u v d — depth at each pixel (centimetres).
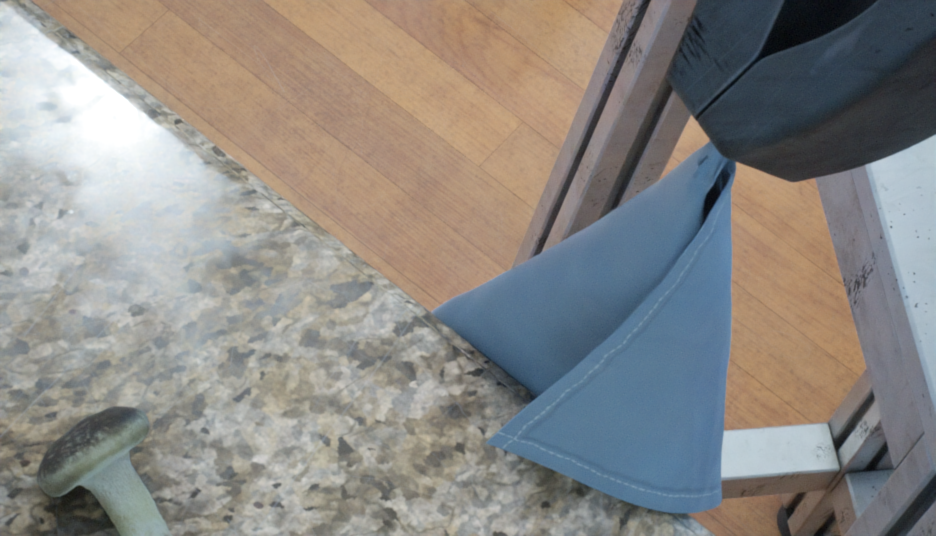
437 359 88.0
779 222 203.8
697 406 84.0
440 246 197.0
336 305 88.3
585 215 138.9
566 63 207.3
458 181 200.1
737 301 199.6
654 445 84.2
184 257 88.0
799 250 202.9
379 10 206.3
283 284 88.3
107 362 85.6
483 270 196.7
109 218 88.2
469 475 86.1
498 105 204.1
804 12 72.0
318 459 85.4
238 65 201.3
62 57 90.9
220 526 83.6
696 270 78.0
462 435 86.8
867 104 70.2
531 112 204.4
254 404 85.9
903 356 98.3
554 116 204.6
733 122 71.4
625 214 79.6
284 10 204.6
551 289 84.1
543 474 86.7
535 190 201.0
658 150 134.0
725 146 71.6
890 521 100.6
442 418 87.0
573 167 139.0
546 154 202.8
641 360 80.6
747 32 71.0
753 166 73.3
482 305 88.3
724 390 85.6
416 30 206.1
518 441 83.2
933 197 100.3
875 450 175.8
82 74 90.7
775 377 197.0
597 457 84.2
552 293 84.1
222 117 198.8
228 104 199.5
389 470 85.7
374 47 204.5
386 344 87.9
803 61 70.1
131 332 86.3
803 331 199.4
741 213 203.6
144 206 88.7
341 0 206.1
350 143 199.9
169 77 199.6
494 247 197.8
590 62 207.8
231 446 85.0
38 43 91.0
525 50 207.1
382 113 201.7
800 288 201.3
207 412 85.4
